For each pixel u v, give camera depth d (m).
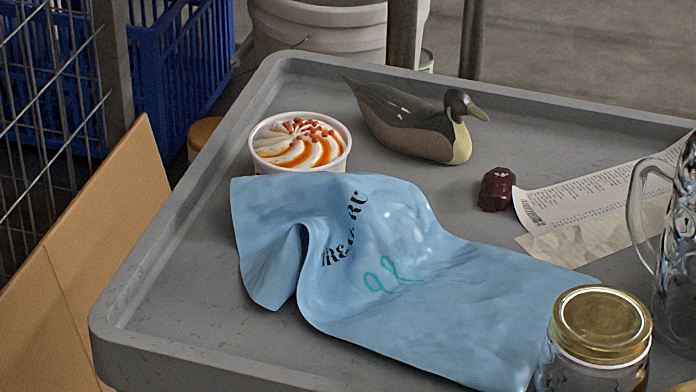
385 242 1.081
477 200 1.187
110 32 1.634
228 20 2.291
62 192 2.101
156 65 2.011
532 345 0.998
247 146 1.249
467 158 1.226
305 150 1.152
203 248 1.126
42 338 1.534
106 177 1.663
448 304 1.035
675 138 1.254
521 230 1.153
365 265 1.071
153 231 1.104
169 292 1.080
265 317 1.057
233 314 1.059
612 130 1.270
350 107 1.306
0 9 2.034
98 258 1.649
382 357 1.022
